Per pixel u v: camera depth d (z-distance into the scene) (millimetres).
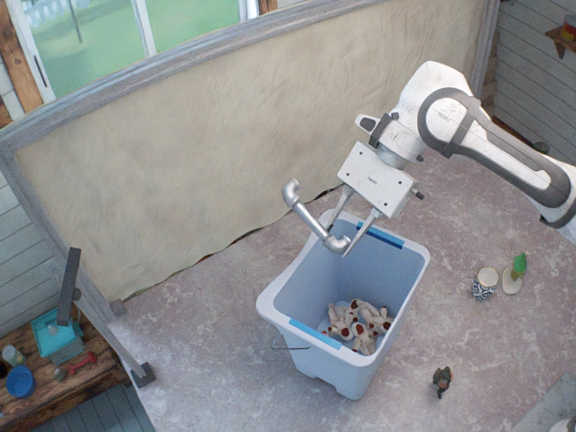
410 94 751
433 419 1078
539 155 589
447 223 1493
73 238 1084
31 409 1647
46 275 1865
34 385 1705
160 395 1149
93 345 1867
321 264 1119
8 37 1148
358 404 1121
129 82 870
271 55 1099
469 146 630
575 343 1170
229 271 1408
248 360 1215
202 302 1339
